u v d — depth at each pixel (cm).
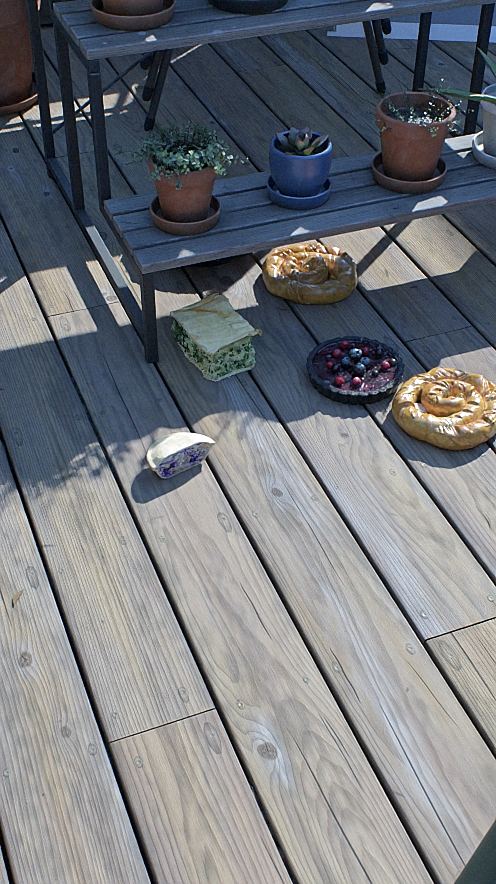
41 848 123.0
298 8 193.1
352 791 128.7
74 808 126.8
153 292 181.4
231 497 165.8
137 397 183.6
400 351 194.1
